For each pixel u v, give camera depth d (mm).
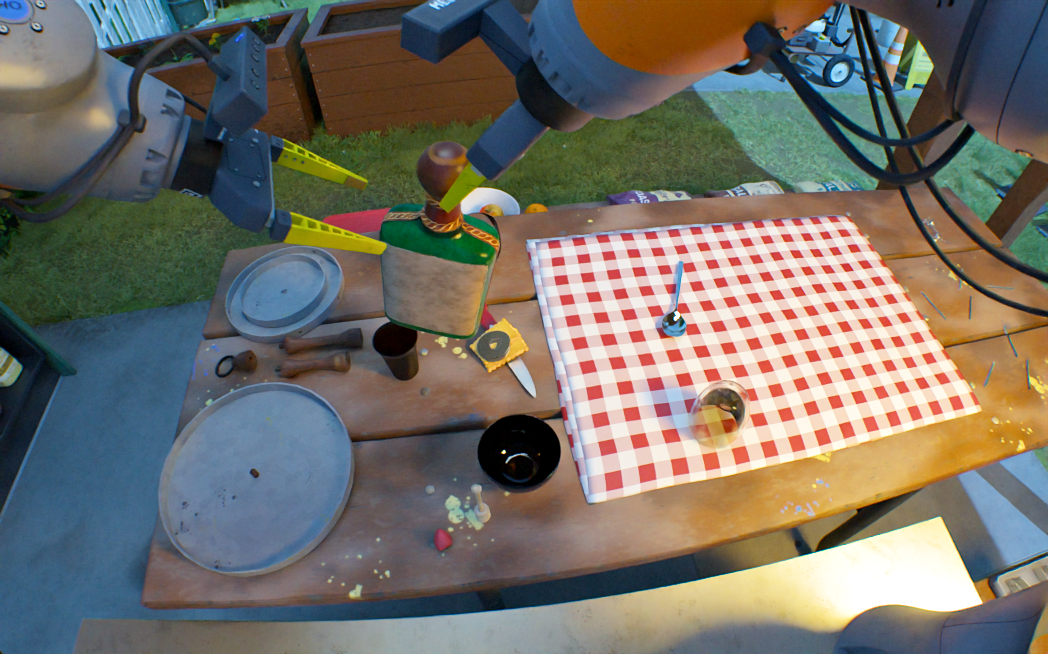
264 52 380
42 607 1184
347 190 2436
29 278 2079
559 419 792
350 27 2500
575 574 660
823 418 779
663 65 254
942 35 200
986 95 180
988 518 1353
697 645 627
